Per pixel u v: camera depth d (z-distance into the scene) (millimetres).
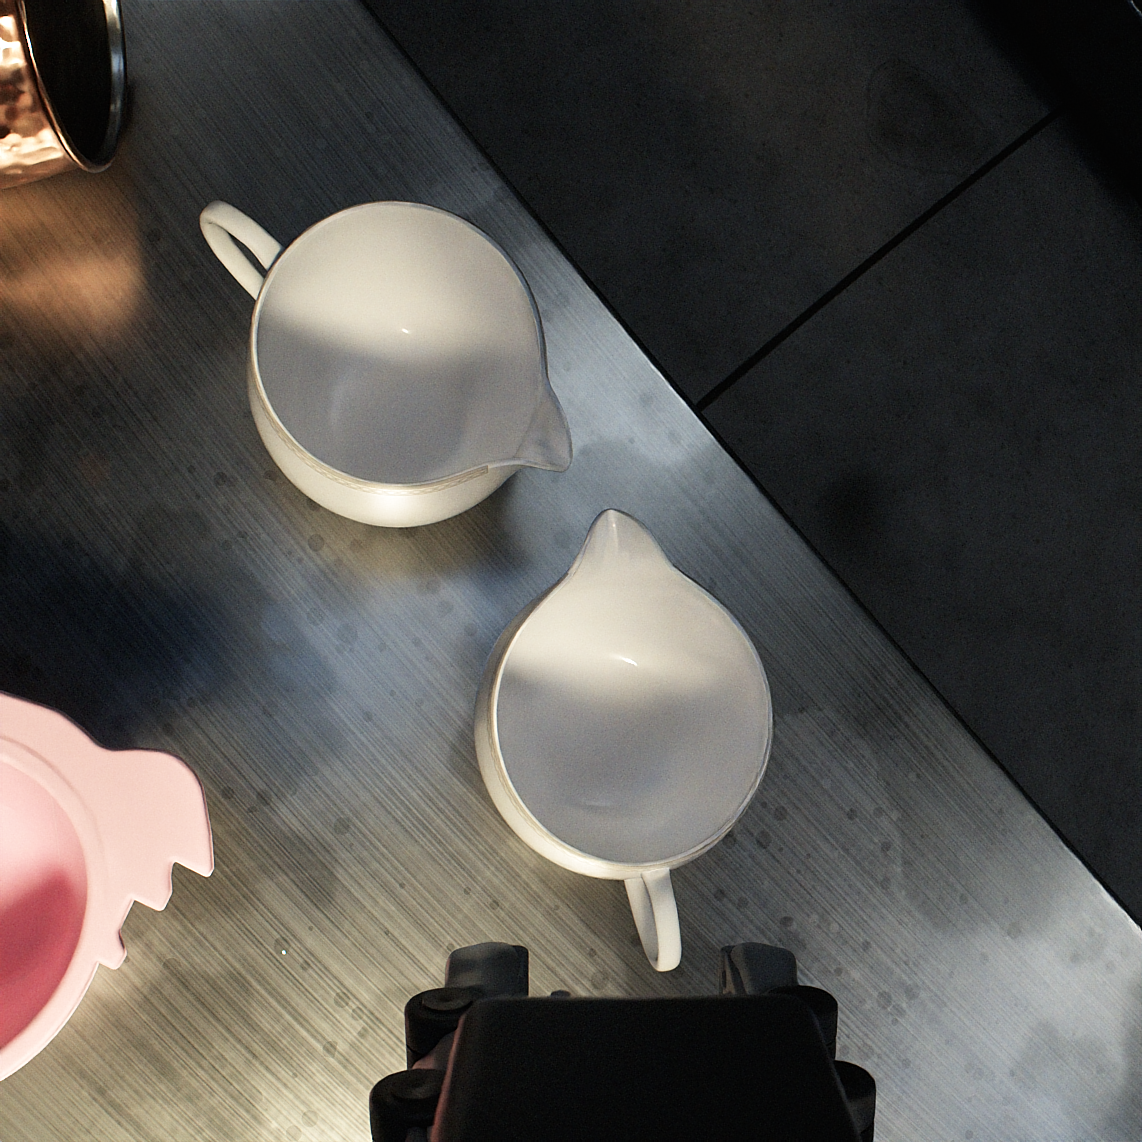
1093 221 1681
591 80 1298
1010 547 1526
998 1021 467
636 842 384
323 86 371
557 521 402
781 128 1428
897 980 447
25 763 253
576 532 405
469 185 398
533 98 1257
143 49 335
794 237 1418
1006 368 1562
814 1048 94
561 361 409
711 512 433
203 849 277
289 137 363
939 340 1512
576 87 1287
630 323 1291
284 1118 324
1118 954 503
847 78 1491
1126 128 1573
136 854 267
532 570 395
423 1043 152
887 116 1516
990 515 1516
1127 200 1723
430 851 363
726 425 1339
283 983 331
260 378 295
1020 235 1606
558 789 384
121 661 316
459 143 397
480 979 168
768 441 1365
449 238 348
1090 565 1590
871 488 1429
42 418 309
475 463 377
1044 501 1565
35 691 300
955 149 1568
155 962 310
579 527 406
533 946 377
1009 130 1623
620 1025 92
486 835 374
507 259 339
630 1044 89
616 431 418
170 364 334
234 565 340
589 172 1285
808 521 1378
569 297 414
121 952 261
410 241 349
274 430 299
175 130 340
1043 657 1529
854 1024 435
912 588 1441
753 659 371
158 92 337
